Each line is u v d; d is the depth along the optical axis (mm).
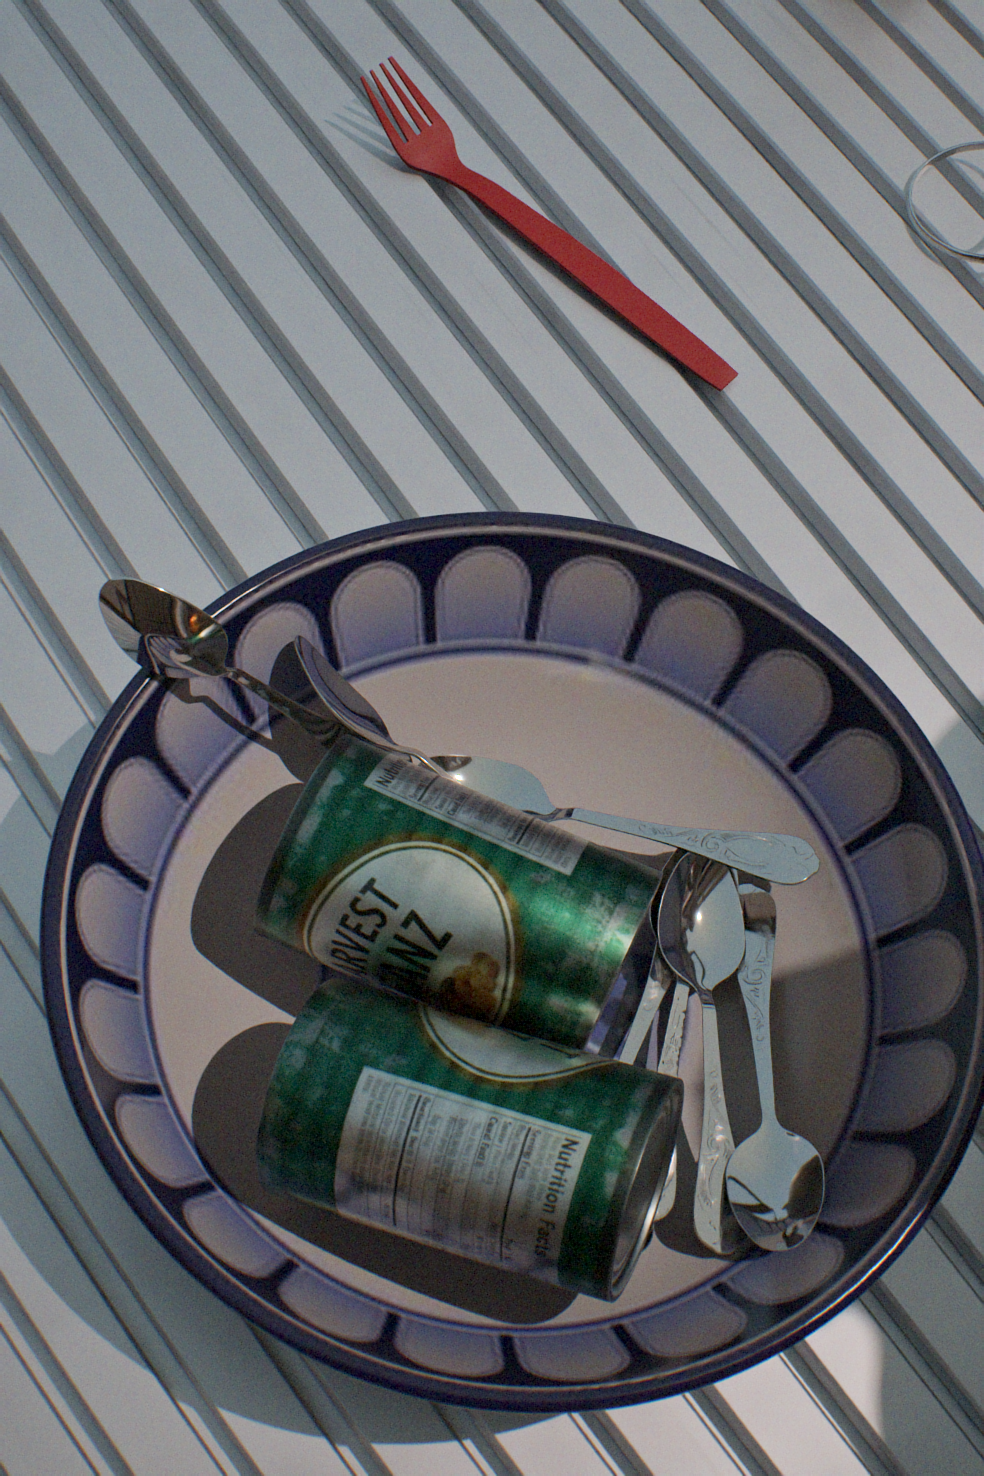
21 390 795
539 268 865
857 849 710
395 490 803
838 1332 670
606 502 820
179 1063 648
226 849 692
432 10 928
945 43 973
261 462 807
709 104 926
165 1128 622
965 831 677
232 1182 629
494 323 847
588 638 733
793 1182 651
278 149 874
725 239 889
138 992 647
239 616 677
